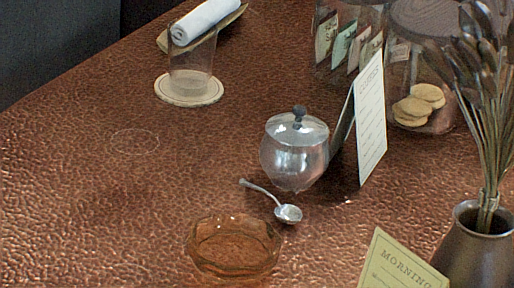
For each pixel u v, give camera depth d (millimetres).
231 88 1692
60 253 1368
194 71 1712
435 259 1310
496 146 1243
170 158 1540
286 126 1473
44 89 1651
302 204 1481
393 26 1576
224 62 1750
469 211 1306
